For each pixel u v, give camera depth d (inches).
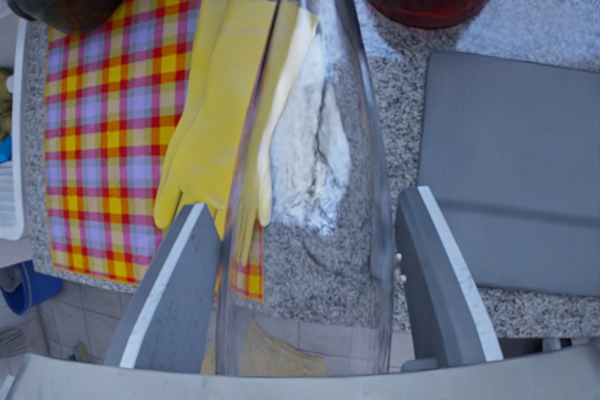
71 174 17.11
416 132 12.21
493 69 10.91
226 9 13.35
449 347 2.14
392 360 48.60
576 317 11.08
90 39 15.85
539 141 10.75
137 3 14.81
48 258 18.59
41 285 60.74
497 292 11.96
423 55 11.77
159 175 15.40
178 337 3.05
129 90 15.41
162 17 14.50
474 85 11.06
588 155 10.23
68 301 67.01
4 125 28.79
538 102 10.58
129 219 16.21
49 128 17.33
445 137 11.59
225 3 13.31
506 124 11.04
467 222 11.72
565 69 10.16
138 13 14.85
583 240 10.59
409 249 3.33
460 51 11.36
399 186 12.61
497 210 11.48
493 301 12.04
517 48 10.73
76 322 67.15
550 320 11.42
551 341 31.12
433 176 11.94
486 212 11.59
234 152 13.60
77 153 16.82
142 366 2.38
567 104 10.26
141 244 16.17
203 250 3.91
